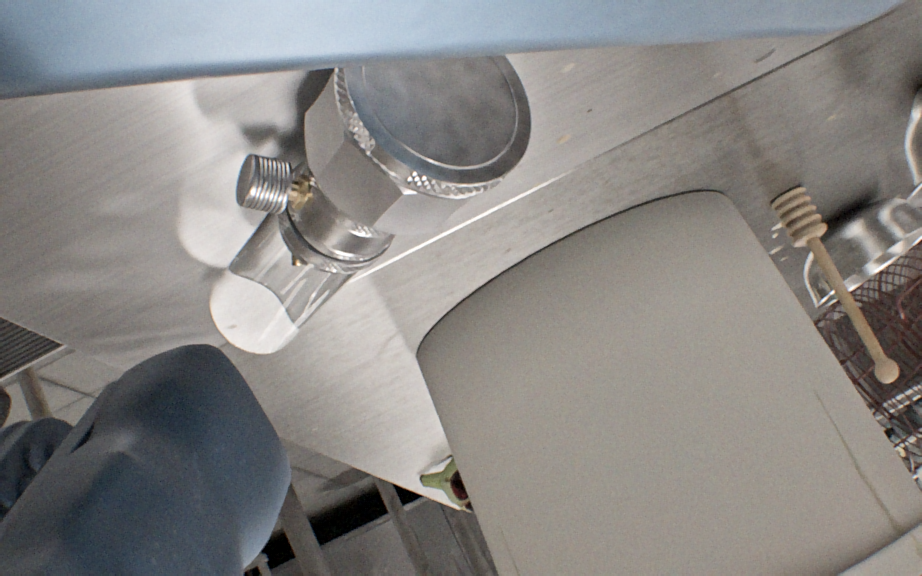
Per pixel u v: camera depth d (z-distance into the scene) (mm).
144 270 342
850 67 467
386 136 255
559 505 483
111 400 120
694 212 516
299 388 530
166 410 117
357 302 458
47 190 276
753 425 469
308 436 622
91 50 108
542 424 489
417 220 280
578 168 433
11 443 127
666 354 479
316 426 609
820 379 497
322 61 131
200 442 117
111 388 127
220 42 117
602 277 492
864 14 193
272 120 297
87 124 259
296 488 4968
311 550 1106
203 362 127
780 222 666
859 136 573
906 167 689
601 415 477
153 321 381
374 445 719
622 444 472
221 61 121
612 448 473
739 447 464
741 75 419
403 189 264
